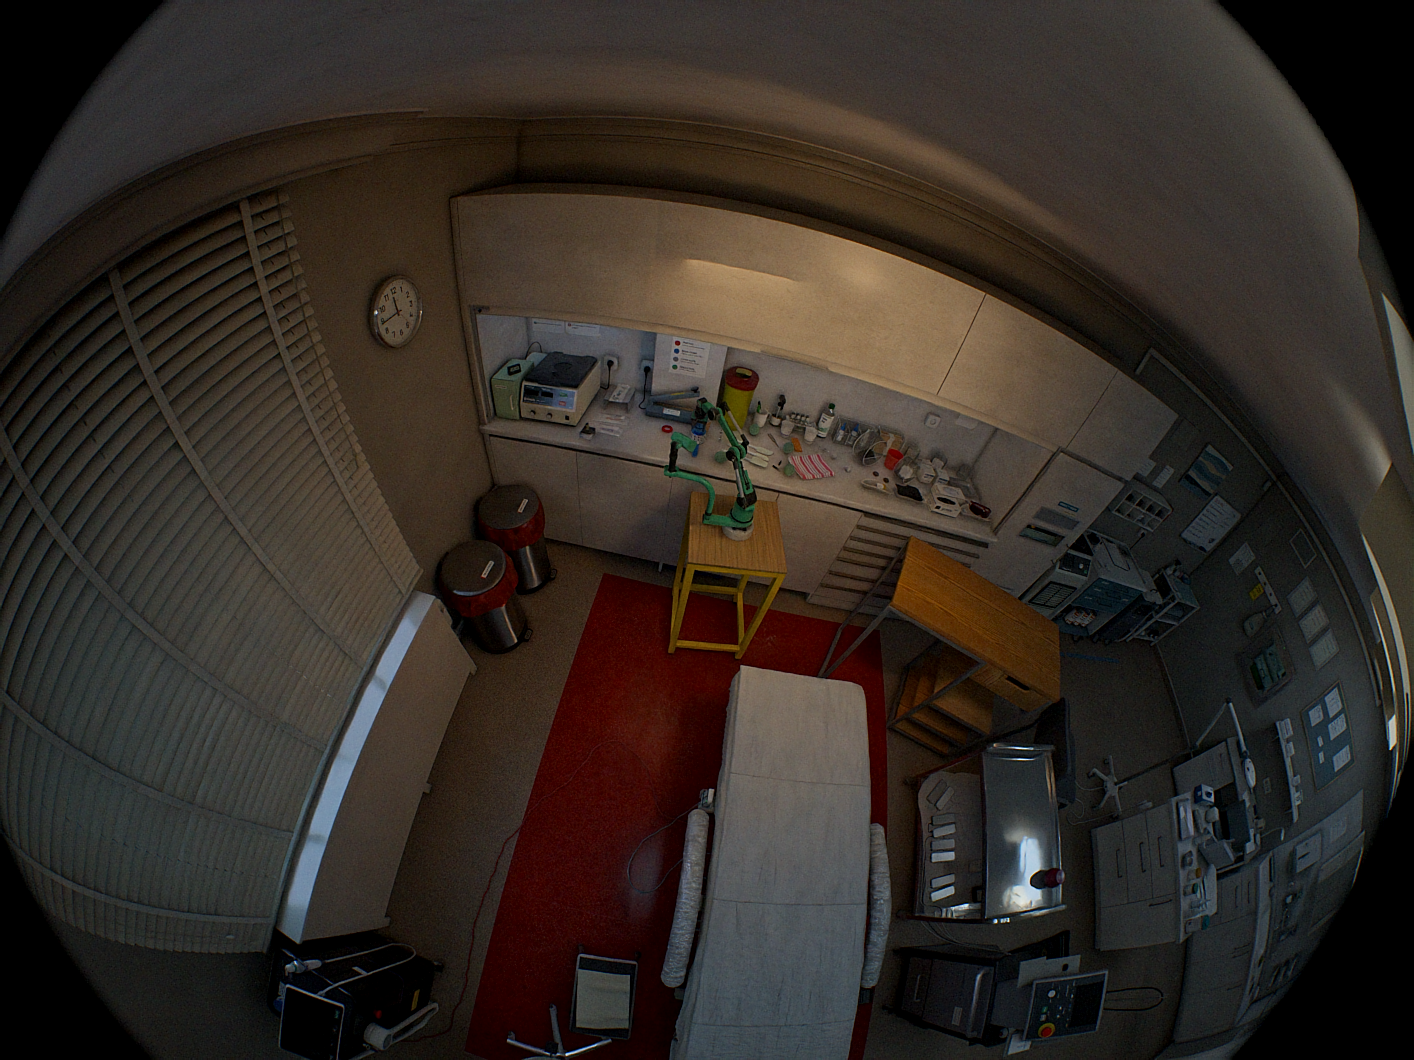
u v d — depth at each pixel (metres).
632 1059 1.013
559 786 1.913
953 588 1.848
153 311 0.337
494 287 1.556
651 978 1.330
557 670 2.336
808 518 2.301
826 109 0.604
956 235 1.536
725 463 2.170
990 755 1.537
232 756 0.680
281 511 0.893
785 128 1.049
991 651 1.629
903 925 1.540
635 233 1.353
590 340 2.308
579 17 0.246
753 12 0.216
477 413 2.080
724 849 1.272
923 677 2.318
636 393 2.507
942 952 1.174
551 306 1.611
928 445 2.448
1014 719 1.718
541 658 2.367
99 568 0.312
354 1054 0.404
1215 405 1.507
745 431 2.391
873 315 1.443
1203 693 2.152
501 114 1.102
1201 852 0.916
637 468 2.228
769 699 1.694
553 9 0.217
